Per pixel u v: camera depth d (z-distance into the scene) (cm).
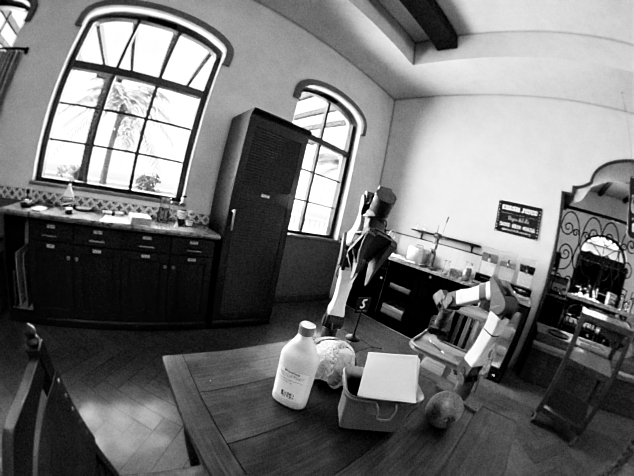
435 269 291.1
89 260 137.1
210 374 62.4
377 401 49.8
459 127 305.3
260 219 228.3
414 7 183.7
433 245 329.9
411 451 44.6
